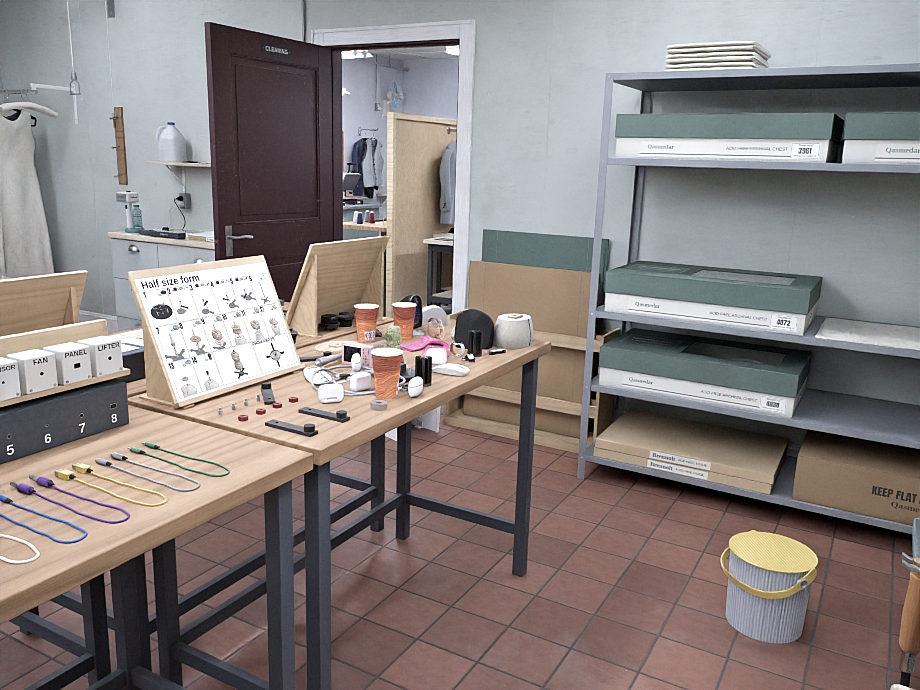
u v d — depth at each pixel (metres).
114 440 1.585
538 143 4.007
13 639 2.316
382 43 4.353
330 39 4.505
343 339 2.522
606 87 3.214
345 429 1.689
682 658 2.318
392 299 6.745
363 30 4.386
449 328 2.738
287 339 2.129
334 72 4.623
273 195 4.307
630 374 3.421
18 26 5.883
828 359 3.515
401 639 2.364
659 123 3.154
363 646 2.325
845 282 3.423
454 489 3.449
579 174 3.929
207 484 1.388
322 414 1.758
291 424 1.687
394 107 10.309
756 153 3.001
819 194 3.409
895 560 2.950
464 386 2.081
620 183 3.834
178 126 5.257
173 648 1.999
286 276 4.487
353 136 9.991
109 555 1.156
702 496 3.460
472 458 3.814
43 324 1.755
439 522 3.131
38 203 5.901
